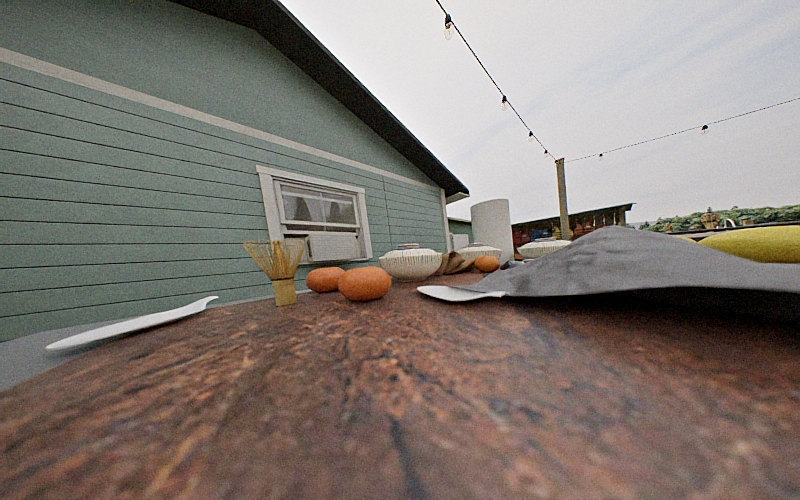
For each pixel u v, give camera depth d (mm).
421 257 255
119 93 929
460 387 56
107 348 106
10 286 741
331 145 1652
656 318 94
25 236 764
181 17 1081
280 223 1403
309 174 1517
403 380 61
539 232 4663
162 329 135
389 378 62
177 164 1047
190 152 1082
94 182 873
